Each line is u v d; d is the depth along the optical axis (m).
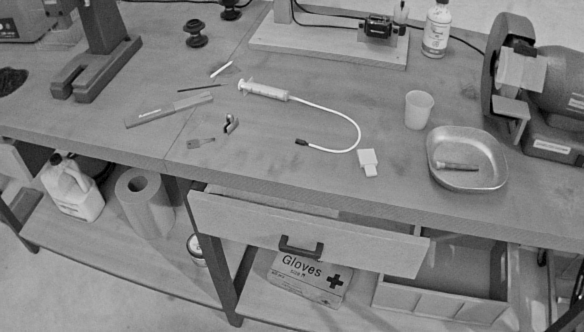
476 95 0.823
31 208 1.732
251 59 0.922
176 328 1.401
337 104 0.809
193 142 0.749
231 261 1.392
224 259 1.096
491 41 0.696
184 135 0.765
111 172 1.669
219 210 0.793
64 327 1.384
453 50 0.939
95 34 0.874
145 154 0.737
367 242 0.737
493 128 0.756
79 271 1.552
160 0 1.154
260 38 0.946
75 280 1.524
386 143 0.735
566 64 0.587
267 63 0.909
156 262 1.392
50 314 1.416
